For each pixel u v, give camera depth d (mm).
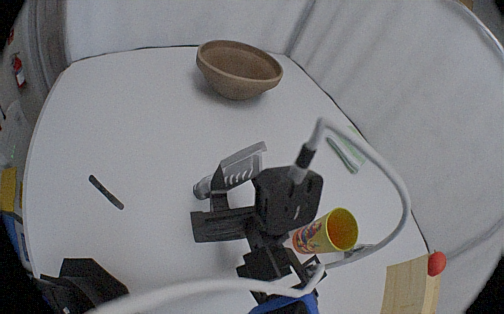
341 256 319
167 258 218
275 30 872
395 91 552
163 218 263
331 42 762
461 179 306
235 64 615
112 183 254
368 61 621
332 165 514
